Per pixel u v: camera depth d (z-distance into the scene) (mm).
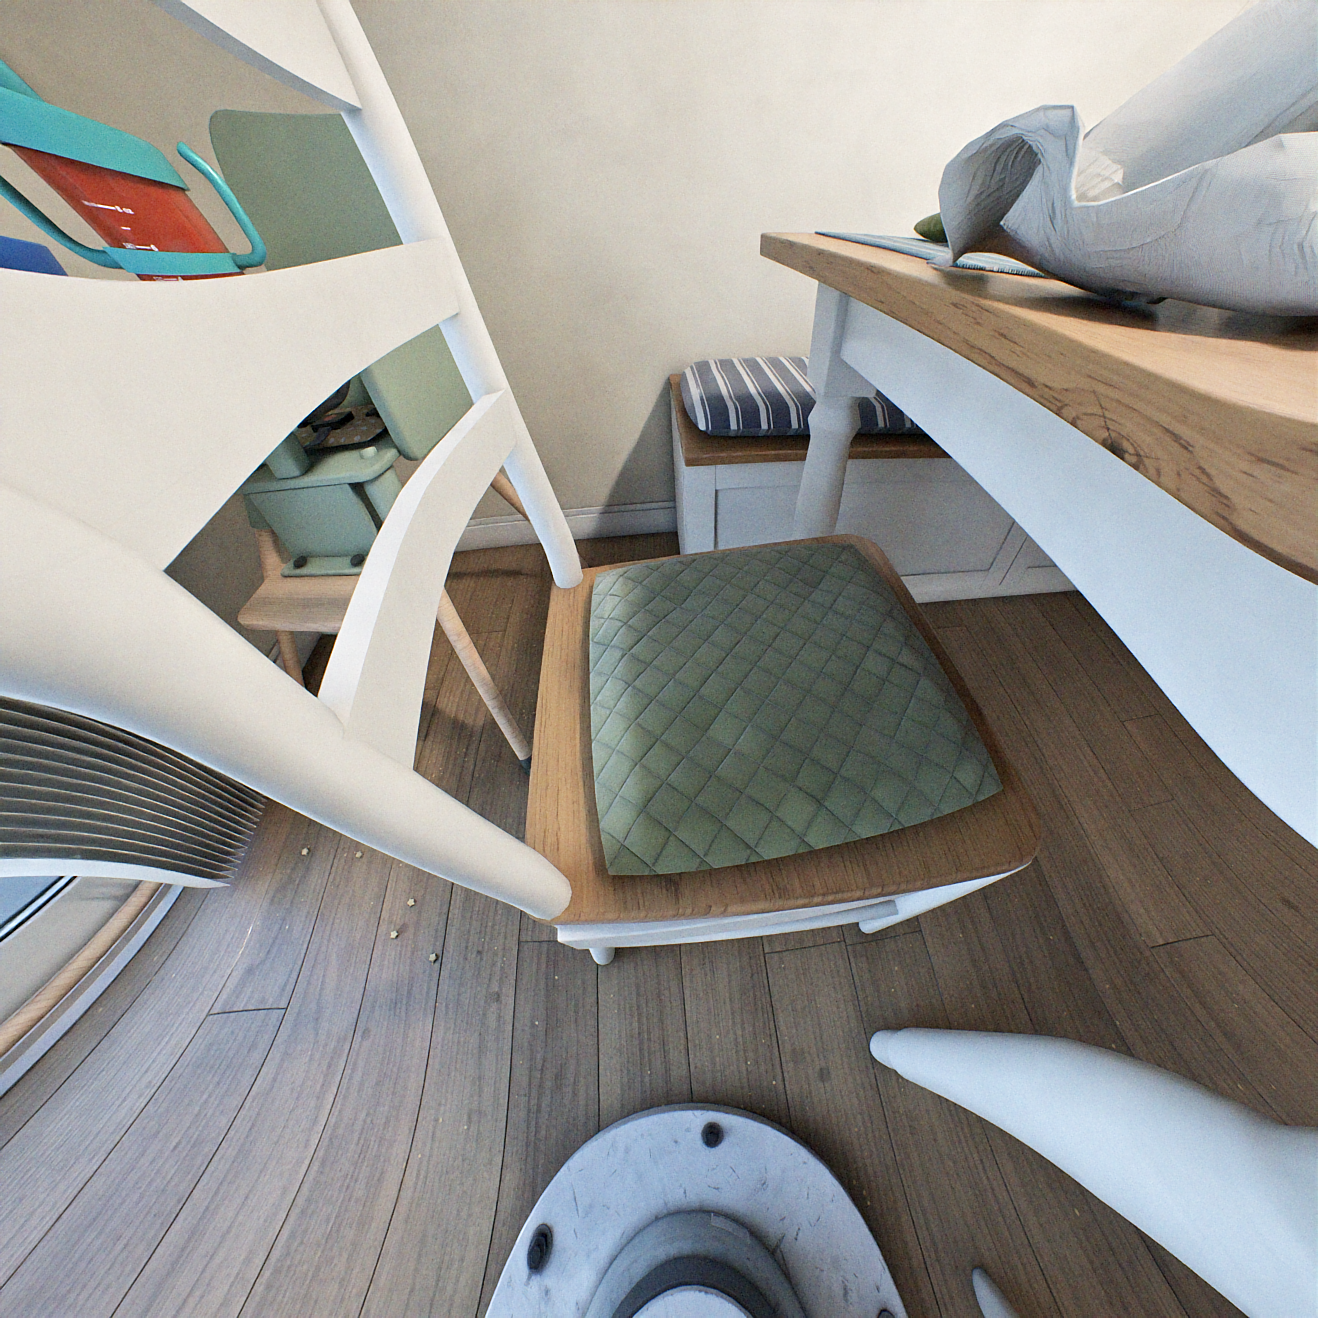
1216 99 148
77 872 497
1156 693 894
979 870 292
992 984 563
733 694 356
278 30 169
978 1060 289
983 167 172
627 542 1306
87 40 575
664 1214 393
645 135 669
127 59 579
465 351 313
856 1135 458
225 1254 421
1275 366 107
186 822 600
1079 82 657
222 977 565
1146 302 185
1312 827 123
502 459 348
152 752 554
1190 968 549
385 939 619
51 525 69
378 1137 458
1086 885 642
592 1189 405
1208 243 133
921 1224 410
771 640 393
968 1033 337
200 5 148
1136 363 108
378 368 495
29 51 585
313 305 162
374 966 590
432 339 597
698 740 336
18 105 245
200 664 89
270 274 138
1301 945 568
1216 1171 158
